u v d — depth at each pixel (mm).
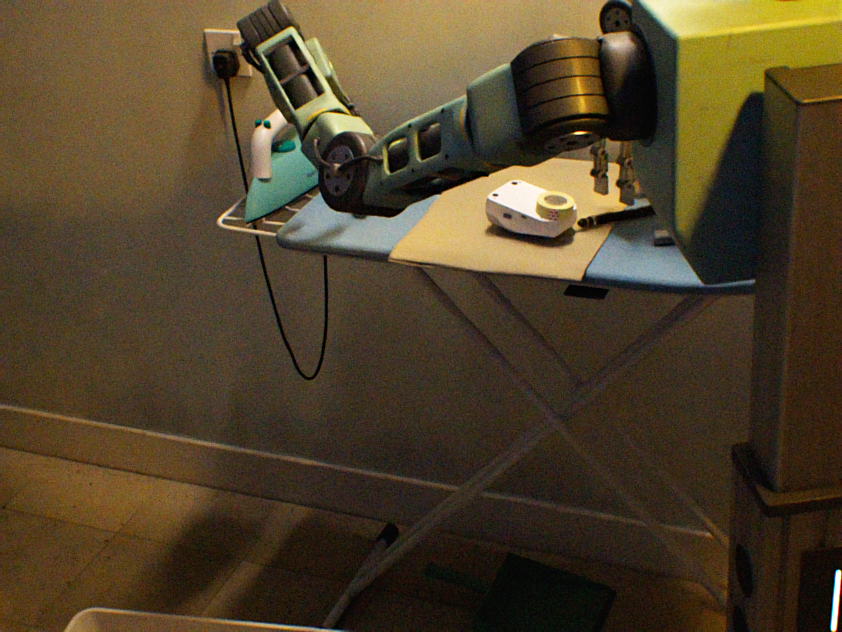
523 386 2231
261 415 2918
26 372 3141
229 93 2517
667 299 2400
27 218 2904
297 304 2731
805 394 1348
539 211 2006
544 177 2238
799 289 1289
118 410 3083
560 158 2348
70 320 3003
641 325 2446
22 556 2907
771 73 1261
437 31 2322
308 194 2291
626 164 1962
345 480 2893
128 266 2859
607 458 2618
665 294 1928
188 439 3028
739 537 1503
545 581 2696
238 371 2882
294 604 2702
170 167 2688
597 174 2020
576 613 2609
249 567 2813
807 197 1243
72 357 3058
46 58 2676
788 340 1315
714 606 2598
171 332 2902
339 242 2097
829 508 1398
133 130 2679
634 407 2537
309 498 2961
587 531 2704
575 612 2612
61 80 2688
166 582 2793
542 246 2022
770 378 1370
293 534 2896
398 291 2618
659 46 1322
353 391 2785
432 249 2036
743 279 1400
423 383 2704
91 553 2897
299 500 2976
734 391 2437
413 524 2878
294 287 2713
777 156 1266
